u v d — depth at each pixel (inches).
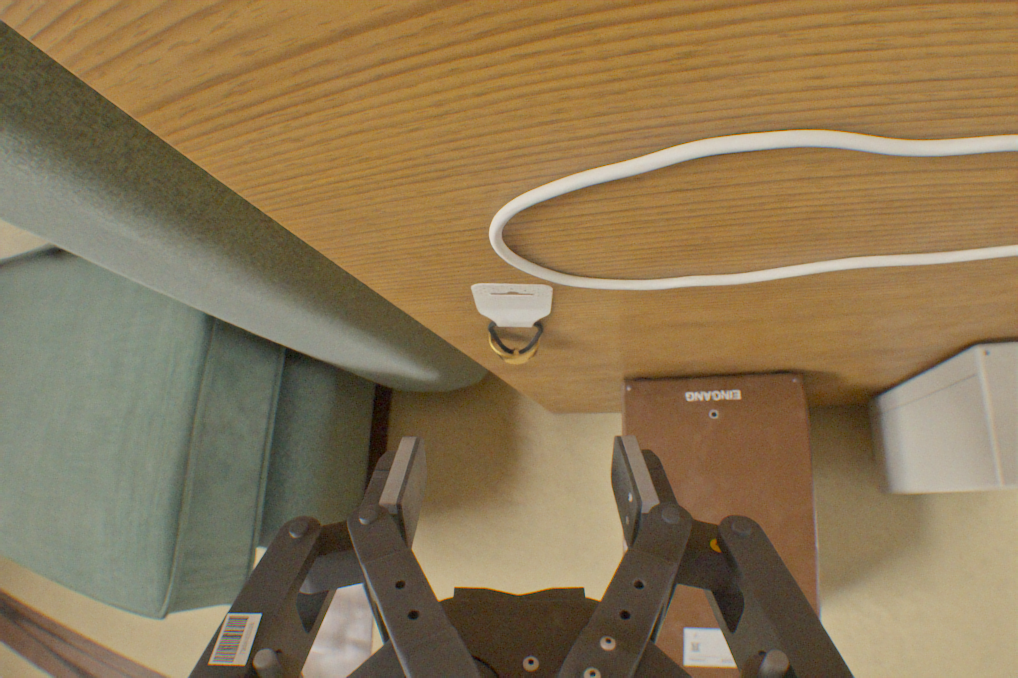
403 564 4.37
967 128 4.17
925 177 5.03
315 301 13.20
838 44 3.55
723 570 4.82
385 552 4.75
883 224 6.12
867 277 7.74
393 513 5.54
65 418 16.94
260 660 3.58
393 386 22.86
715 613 4.84
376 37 3.88
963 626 15.33
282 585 4.32
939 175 4.96
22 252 16.16
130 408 15.88
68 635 29.35
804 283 8.16
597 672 3.22
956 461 11.42
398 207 6.51
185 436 15.33
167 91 4.39
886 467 16.07
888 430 15.95
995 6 2.86
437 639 3.56
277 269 11.48
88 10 3.37
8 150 6.38
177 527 14.51
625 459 6.13
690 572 4.98
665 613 4.77
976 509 16.55
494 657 3.71
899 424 15.06
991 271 7.09
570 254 7.64
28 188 7.27
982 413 10.25
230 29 3.73
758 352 12.38
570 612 4.10
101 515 14.71
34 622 30.94
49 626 30.25
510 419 24.44
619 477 6.37
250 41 3.87
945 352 11.80
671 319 10.26
